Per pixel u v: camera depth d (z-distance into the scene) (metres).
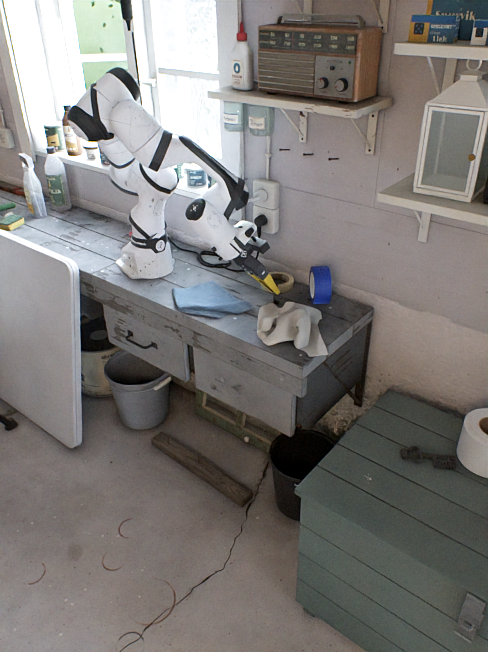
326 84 1.349
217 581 1.790
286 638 1.633
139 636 1.645
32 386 2.355
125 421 2.392
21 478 2.173
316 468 1.467
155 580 1.796
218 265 1.972
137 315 1.890
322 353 1.525
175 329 1.784
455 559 1.234
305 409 1.617
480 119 1.138
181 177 2.149
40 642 1.635
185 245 2.159
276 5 1.524
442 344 1.649
